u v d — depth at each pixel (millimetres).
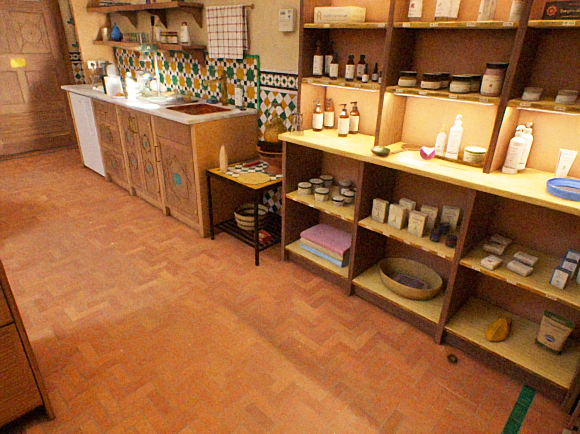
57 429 1474
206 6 2953
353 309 2158
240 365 1775
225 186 2876
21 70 4559
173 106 2913
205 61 3144
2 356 1301
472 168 1703
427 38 1868
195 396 1618
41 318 2044
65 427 1482
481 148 1760
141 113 2986
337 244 2351
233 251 2717
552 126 1619
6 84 4500
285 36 2498
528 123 1626
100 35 4059
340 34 2194
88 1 3888
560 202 1357
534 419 1550
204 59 3146
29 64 4597
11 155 4739
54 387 1648
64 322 2019
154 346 1874
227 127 2723
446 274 2169
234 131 2779
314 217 2707
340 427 1502
